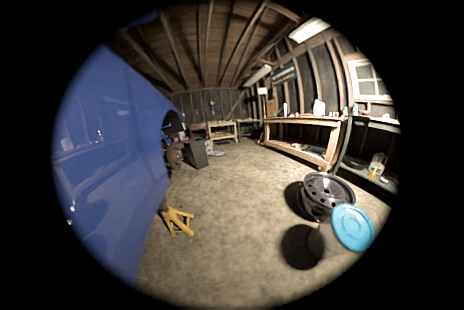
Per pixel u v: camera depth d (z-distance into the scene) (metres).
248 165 1.295
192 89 2.736
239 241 0.348
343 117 0.506
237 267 0.190
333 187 0.376
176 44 0.741
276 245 0.273
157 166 0.330
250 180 0.947
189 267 0.178
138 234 0.111
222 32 0.643
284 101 1.677
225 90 3.000
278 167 1.117
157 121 0.344
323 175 0.524
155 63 0.999
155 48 0.628
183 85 2.362
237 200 0.694
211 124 2.435
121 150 0.144
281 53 0.936
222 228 0.450
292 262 0.141
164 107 0.427
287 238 0.293
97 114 0.061
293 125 1.680
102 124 0.080
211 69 1.887
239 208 0.608
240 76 2.107
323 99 0.797
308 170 0.897
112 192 0.093
